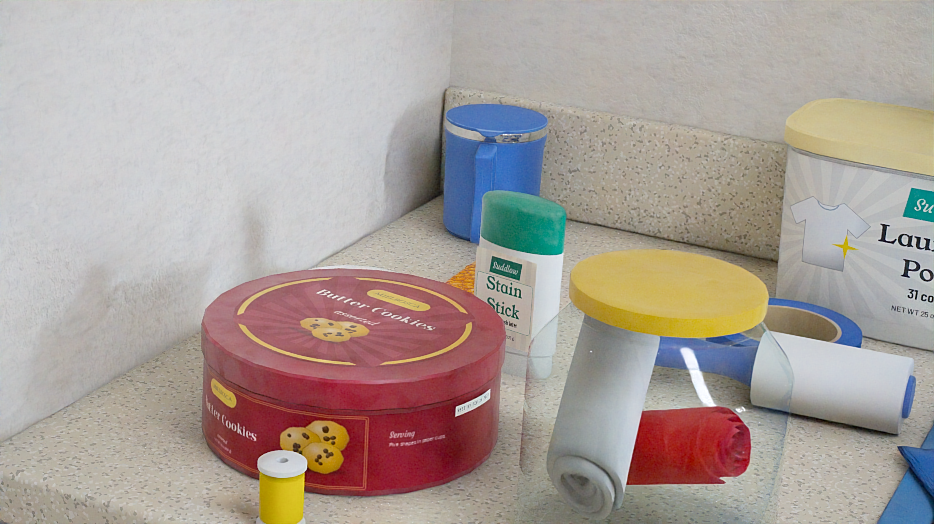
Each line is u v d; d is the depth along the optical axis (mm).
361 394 1043
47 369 1148
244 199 1332
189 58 1227
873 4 1434
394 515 1049
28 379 1132
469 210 1504
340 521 1038
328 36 1399
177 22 1205
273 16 1317
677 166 1525
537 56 1575
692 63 1514
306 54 1373
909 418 1224
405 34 1520
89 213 1157
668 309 944
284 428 1059
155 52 1188
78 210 1145
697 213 1529
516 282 1228
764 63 1487
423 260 1466
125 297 1214
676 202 1535
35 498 1069
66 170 1125
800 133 1339
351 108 1458
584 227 1570
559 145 1568
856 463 1152
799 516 1078
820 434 1191
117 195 1181
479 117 1505
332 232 1471
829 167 1331
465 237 1517
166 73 1205
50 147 1105
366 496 1067
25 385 1130
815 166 1337
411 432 1062
